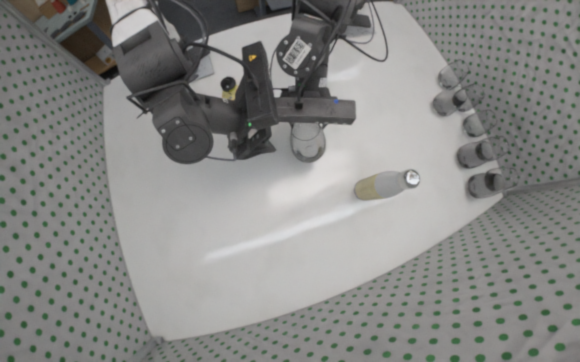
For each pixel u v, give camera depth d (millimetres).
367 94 592
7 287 164
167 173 552
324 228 521
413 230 515
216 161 556
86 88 518
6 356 102
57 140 376
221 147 564
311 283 494
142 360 362
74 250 347
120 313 399
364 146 561
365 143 562
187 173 551
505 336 139
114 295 409
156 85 204
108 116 592
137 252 509
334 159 554
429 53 631
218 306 483
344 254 507
